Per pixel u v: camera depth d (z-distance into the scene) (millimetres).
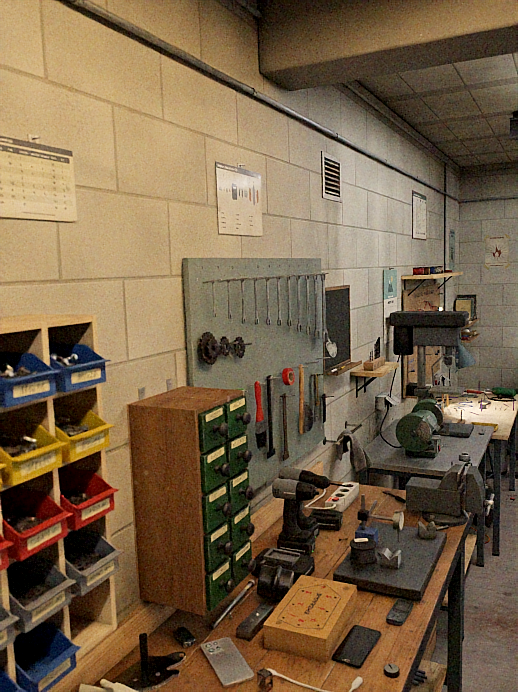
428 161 4513
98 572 1112
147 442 1467
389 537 1980
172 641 1527
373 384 3384
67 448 1046
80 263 1329
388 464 2981
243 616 1628
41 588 1055
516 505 4576
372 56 1913
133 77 1470
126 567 1499
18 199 1168
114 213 1423
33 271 1213
